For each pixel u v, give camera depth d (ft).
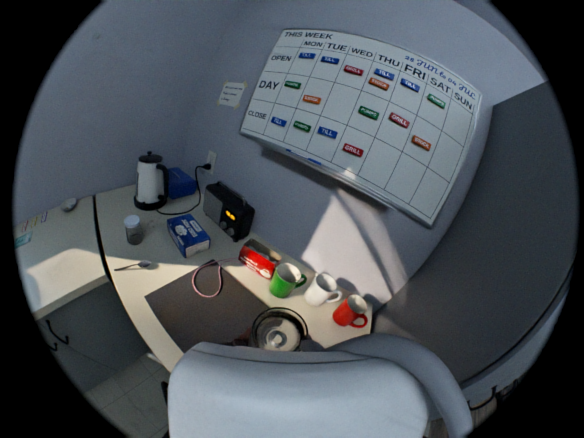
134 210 1.572
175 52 1.306
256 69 1.715
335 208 1.792
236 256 1.838
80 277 0.454
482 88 0.607
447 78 0.815
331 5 0.979
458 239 1.014
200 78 2.079
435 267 1.192
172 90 1.776
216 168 2.426
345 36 1.121
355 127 1.446
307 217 1.963
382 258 1.686
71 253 0.480
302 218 1.994
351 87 1.332
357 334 1.362
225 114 2.107
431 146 1.160
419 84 1.010
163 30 0.809
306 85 1.510
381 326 1.464
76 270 0.448
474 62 0.503
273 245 2.294
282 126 1.739
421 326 0.881
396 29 0.845
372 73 1.188
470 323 0.431
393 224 1.555
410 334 0.935
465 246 0.875
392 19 0.787
